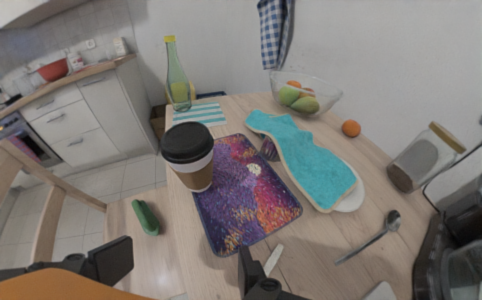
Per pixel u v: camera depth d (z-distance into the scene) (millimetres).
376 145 329
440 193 165
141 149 1193
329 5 295
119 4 602
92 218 747
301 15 413
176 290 283
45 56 525
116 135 925
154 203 477
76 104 622
